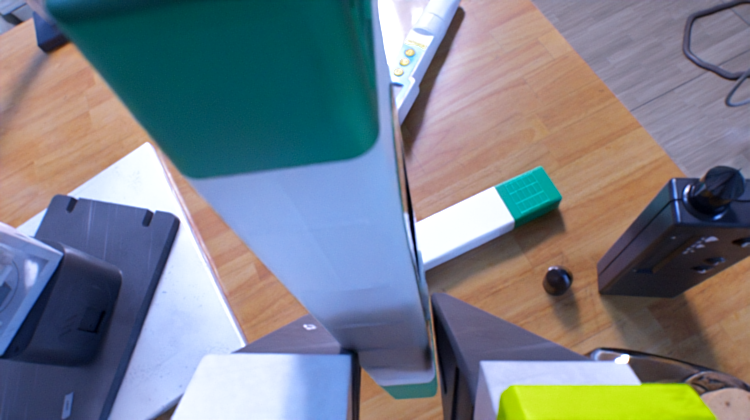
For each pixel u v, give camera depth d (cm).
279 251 5.1
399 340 8.8
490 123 37.4
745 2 123.9
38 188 43.9
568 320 30.9
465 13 42.1
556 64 38.3
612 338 30.0
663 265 24.1
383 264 5.6
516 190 33.0
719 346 28.6
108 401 33.1
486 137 37.0
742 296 29.4
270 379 6.7
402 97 36.6
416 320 8.0
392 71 37.8
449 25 41.9
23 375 34.8
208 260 37.6
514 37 40.1
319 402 6.3
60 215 39.8
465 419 8.3
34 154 45.7
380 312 7.2
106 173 41.7
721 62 119.1
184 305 35.4
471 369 8.4
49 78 49.4
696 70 119.6
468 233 32.5
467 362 8.7
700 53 121.2
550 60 38.6
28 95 49.1
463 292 32.9
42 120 47.3
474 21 41.5
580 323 30.7
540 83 37.9
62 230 39.2
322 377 6.8
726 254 21.6
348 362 7.1
